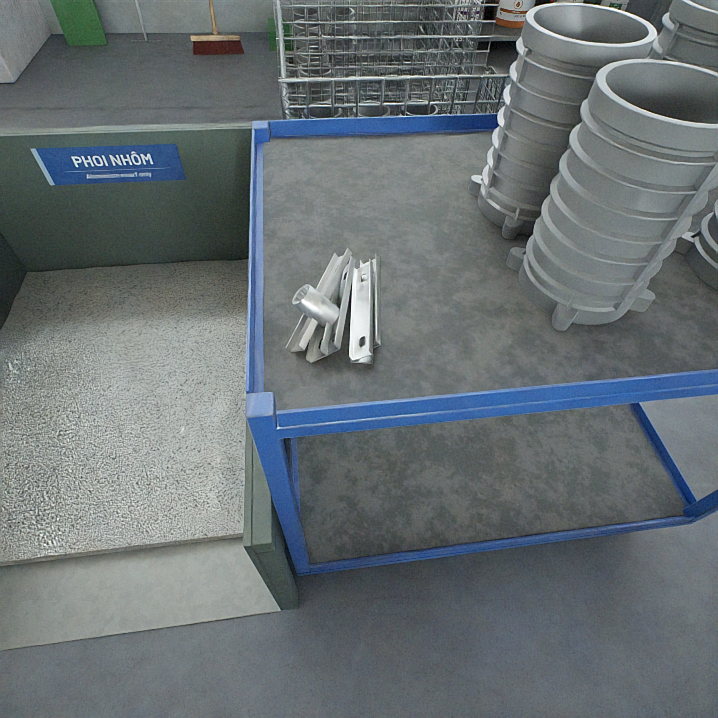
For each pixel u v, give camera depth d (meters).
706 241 0.605
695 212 0.449
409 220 0.683
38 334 1.486
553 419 1.179
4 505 1.154
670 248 0.501
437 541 0.985
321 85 2.005
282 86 0.941
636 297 0.566
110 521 1.135
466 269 0.621
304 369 0.510
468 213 0.699
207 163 1.476
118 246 1.676
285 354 0.522
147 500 1.179
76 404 1.328
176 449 1.262
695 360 0.536
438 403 0.471
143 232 1.643
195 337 1.493
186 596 1.080
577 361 0.529
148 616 1.053
